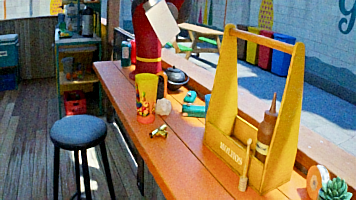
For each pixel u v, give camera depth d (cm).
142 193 210.9
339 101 490.5
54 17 451.4
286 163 59.6
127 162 253.5
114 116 319.4
